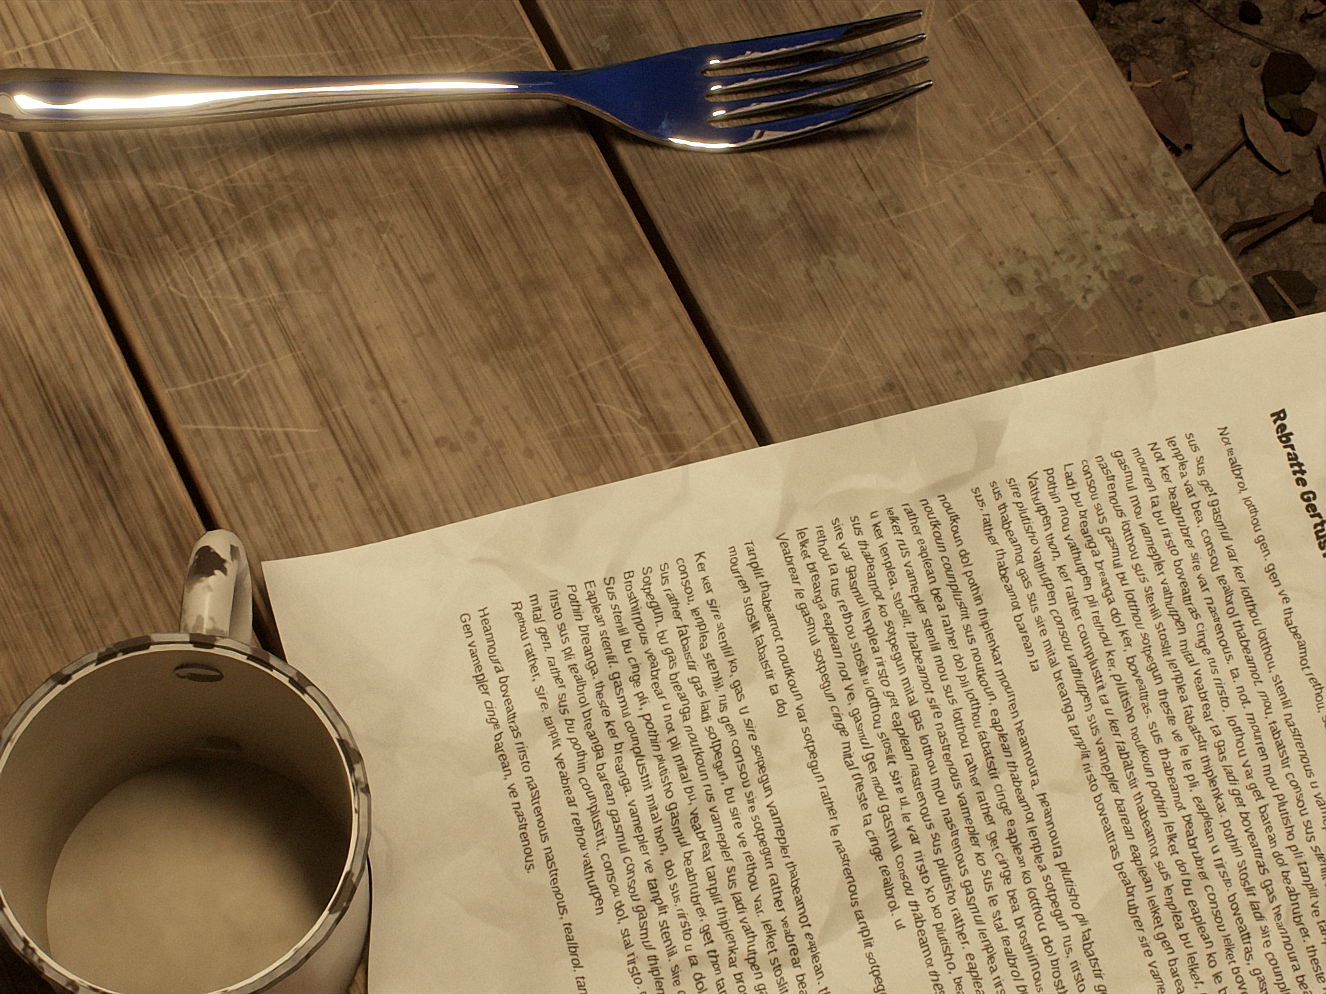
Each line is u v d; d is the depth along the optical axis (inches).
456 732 32.32
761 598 32.89
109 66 34.82
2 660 32.48
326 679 32.27
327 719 29.12
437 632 32.68
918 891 31.88
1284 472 33.51
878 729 32.44
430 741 32.27
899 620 32.85
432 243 34.19
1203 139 71.43
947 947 31.69
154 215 34.22
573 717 32.41
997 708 32.55
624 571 32.96
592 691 32.50
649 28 35.15
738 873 31.90
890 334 33.97
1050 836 32.11
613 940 31.63
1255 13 72.05
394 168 34.49
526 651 32.63
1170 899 31.92
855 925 31.75
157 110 33.51
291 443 33.37
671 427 33.54
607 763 32.25
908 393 33.74
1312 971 31.70
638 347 33.84
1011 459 33.49
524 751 32.27
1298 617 32.97
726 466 33.38
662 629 32.75
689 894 31.81
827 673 32.63
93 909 31.39
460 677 32.52
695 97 34.73
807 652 32.70
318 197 34.34
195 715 30.87
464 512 33.16
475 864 31.86
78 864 31.54
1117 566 33.11
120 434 33.36
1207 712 32.59
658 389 33.68
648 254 34.22
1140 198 34.59
